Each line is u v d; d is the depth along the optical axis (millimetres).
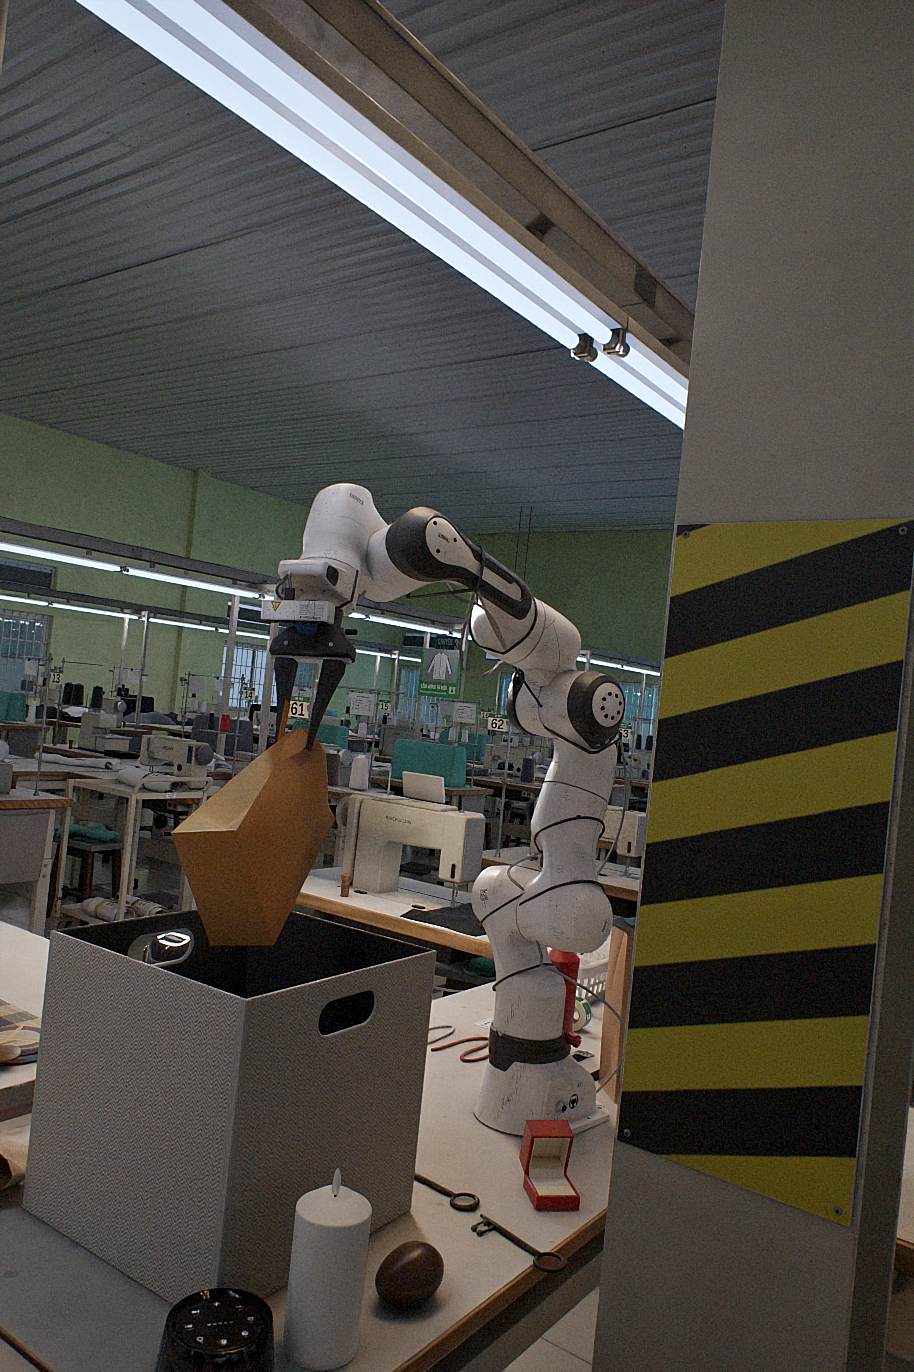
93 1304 1009
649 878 1052
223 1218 988
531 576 19100
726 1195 987
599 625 18172
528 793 8358
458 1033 1948
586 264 1648
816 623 968
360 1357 970
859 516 955
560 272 1536
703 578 1039
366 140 1185
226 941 1121
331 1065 1107
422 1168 1373
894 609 927
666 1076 1027
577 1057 1877
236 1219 1002
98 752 7467
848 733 944
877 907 919
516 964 1554
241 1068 991
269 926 1100
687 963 1022
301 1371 941
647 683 17617
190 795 4978
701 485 1051
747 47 1054
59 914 5011
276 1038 1030
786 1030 959
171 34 1052
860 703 939
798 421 996
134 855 5349
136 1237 1057
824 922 945
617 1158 1057
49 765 6218
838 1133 926
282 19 1117
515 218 1517
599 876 4038
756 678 999
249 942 1113
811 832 958
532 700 1590
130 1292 1035
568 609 18575
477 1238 1207
